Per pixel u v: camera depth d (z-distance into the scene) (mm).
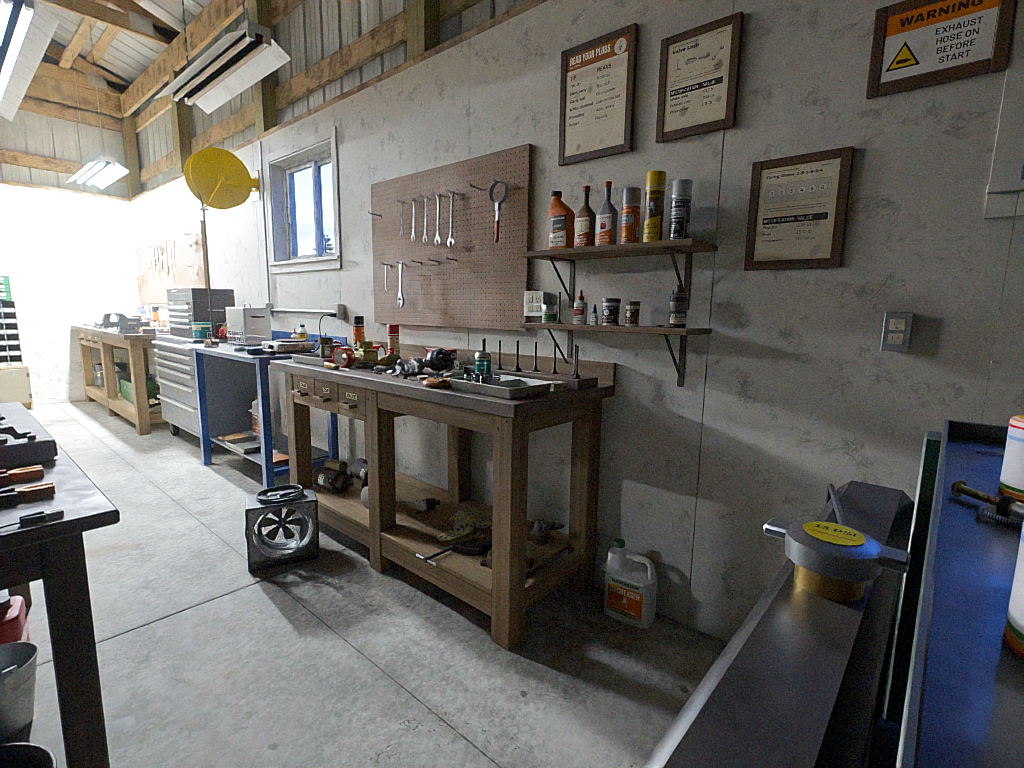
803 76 1505
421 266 2707
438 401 1806
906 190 1376
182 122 4971
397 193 2779
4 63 3405
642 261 1901
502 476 1703
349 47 3147
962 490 354
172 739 1395
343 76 3288
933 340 1371
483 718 1483
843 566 328
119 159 6276
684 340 1821
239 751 1360
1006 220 1257
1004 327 1278
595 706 1535
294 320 3775
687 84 1708
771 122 1572
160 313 5950
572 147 2027
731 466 1762
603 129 1929
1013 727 158
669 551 1951
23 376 5497
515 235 2260
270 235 3859
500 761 1343
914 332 1396
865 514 489
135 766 1312
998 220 1266
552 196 1973
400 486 2826
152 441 4401
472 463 2641
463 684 1615
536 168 2177
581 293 1952
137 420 4565
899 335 1376
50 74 5623
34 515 910
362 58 3072
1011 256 1257
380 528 2243
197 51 4509
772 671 272
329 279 3387
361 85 2933
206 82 3095
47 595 942
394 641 1818
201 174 3629
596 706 1536
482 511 2496
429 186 2601
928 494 563
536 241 2218
